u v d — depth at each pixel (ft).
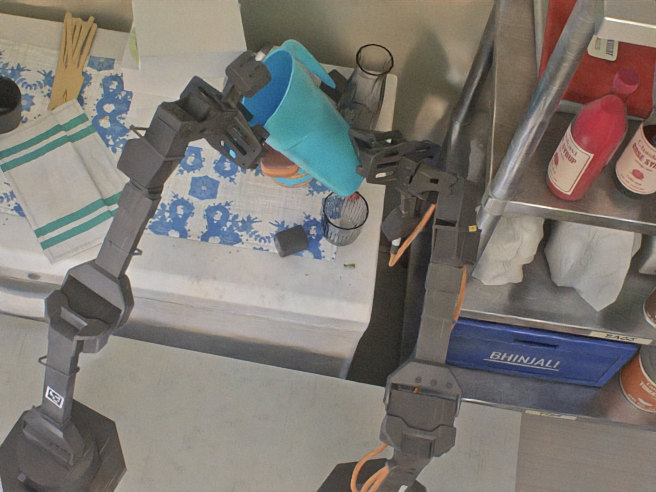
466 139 7.413
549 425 8.977
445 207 4.845
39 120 6.532
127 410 6.128
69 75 6.663
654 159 5.323
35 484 5.675
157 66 5.823
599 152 5.208
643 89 5.782
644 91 5.776
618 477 8.831
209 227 6.351
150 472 5.981
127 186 4.723
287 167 6.111
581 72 5.790
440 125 7.850
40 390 6.127
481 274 6.862
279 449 6.116
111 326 4.918
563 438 8.937
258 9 6.950
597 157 5.248
